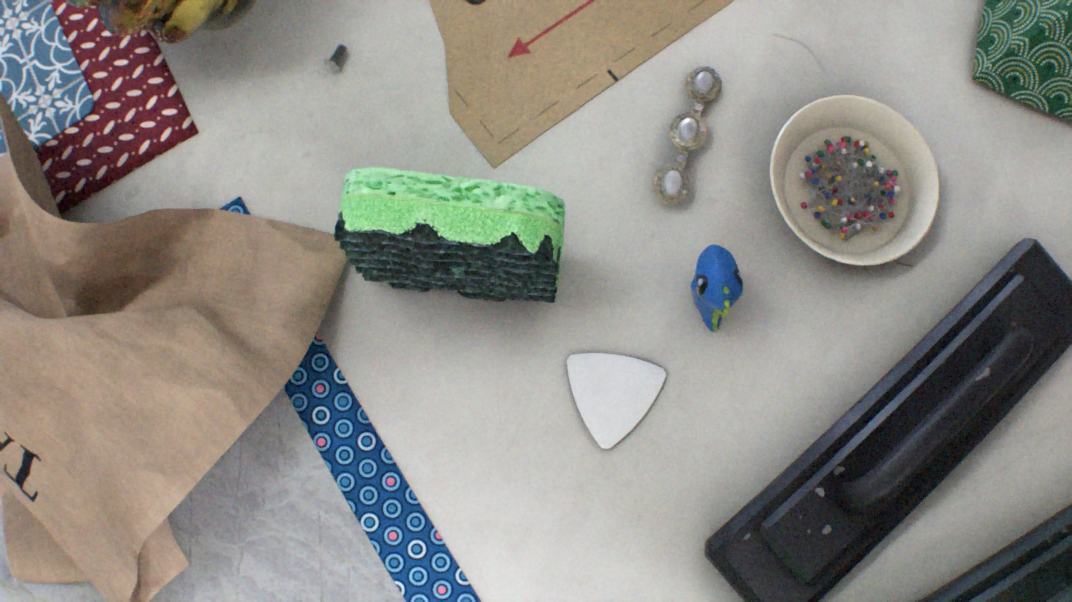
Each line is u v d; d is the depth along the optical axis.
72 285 0.522
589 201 0.572
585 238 0.568
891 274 0.563
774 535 0.506
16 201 0.569
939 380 0.520
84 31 0.598
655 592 0.530
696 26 0.594
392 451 0.546
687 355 0.555
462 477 0.543
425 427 0.548
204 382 0.500
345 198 0.473
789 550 0.504
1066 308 0.535
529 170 0.576
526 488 0.541
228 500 0.538
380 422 0.549
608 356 0.551
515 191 0.463
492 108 0.583
